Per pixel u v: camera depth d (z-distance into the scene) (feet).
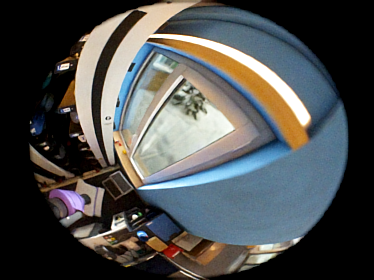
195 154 1.526
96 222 1.363
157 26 0.314
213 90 1.077
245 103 0.956
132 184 4.061
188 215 1.421
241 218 0.713
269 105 0.437
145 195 2.972
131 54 0.641
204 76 1.149
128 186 3.357
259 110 0.771
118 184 3.104
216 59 0.523
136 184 3.866
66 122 1.890
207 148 1.363
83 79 0.474
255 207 0.600
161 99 1.717
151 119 2.225
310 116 0.311
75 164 2.191
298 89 0.316
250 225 0.629
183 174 1.971
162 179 2.670
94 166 3.227
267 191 0.527
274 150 0.615
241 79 0.489
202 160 1.470
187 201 1.249
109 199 2.990
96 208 1.936
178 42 0.626
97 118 1.138
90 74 0.503
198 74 1.117
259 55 0.395
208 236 1.347
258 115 0.900
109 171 3.985
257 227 0.556
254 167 0.617
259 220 0.554
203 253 1.842
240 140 1.048
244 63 0.440
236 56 0.446
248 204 0.650
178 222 2.029
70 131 1.110
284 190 0.420
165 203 1.890
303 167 0.318
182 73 1.264
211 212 0.996
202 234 1.479
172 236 1.499
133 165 4.126
